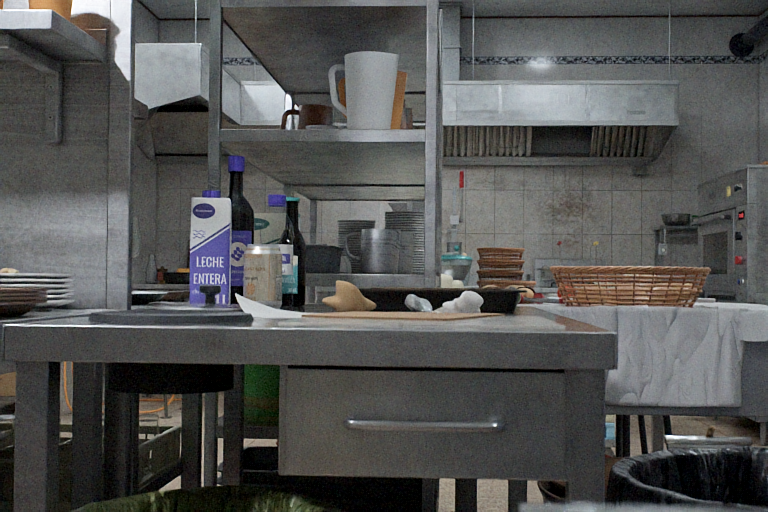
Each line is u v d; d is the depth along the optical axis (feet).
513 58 29.526
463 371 3.877
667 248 29.140
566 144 29.328
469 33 29.621
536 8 28.663
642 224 29.198
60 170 5.995
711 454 5.482
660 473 5.318
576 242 29.304
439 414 3.877
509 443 3.858
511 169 29.464
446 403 3.876
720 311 7.766
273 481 8.238
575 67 29.410
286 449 3.911
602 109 25.923
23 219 6.003
